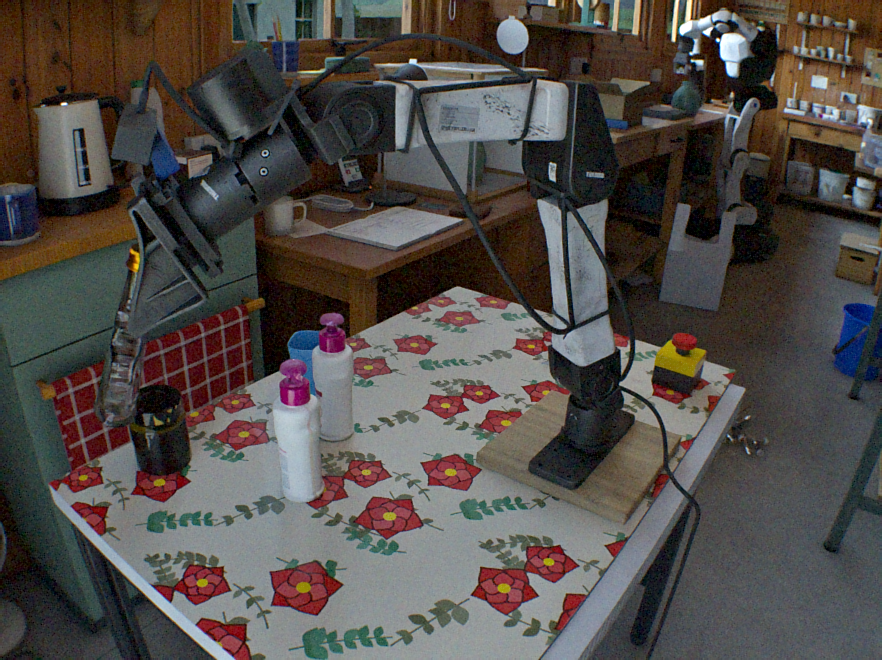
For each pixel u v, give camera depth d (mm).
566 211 665
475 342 1191
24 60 1185
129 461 819
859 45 5133
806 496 1881
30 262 967
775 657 1326
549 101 616
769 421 2289
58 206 1147
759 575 1581
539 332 1240
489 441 909
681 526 1232
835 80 5380
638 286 3510
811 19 5201
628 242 3266
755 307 3315
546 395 994
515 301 2172
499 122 610
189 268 526
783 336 2990
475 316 1295
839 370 2672
